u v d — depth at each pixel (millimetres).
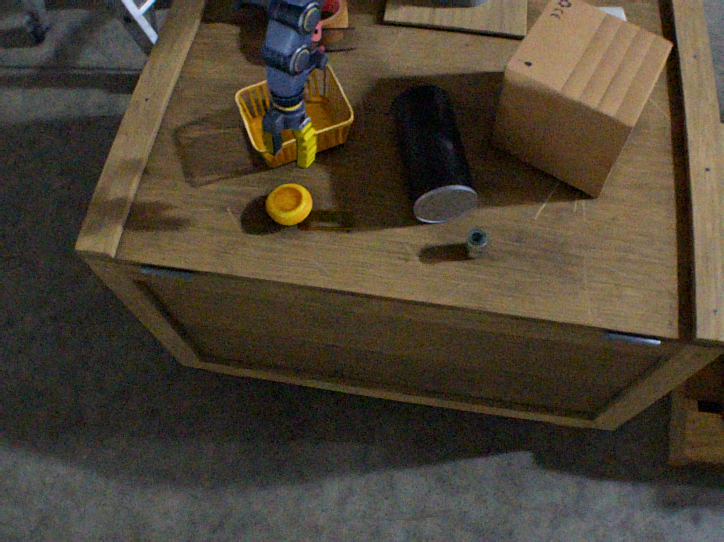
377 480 1667
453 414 1718
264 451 1707
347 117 1105
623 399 1336
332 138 1114
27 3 2139
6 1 2404
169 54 1239
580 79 941
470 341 1223
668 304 1021
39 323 1871
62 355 1831
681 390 1618
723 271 1017
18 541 1642
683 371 1127
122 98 2157
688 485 1610
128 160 1151
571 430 1684
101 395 1782
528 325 1056
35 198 2031
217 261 1088
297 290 1090
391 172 1132
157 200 1137
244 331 1404
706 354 1036
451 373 1425
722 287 1008
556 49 964
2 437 1750
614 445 1663
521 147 1096
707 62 1177
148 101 1198
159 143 1182
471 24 1234
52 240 1970
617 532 1582
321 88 1207
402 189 1119
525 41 972
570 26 981
